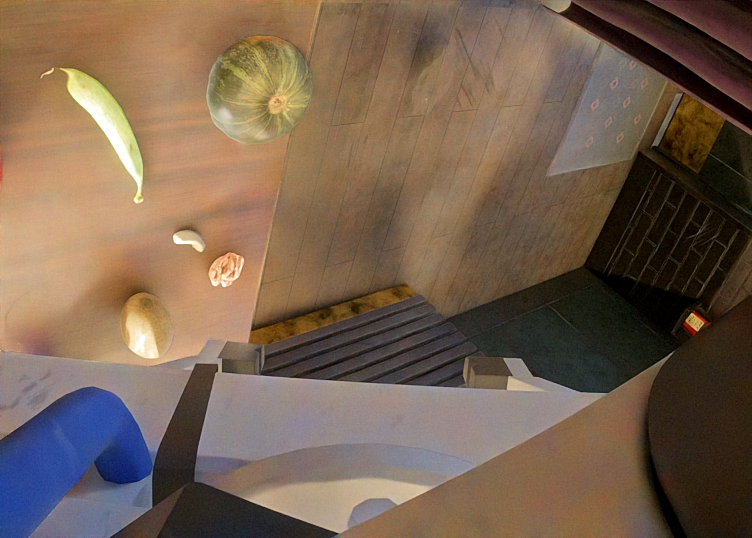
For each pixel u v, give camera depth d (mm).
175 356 637
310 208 2077
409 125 2124
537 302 3285
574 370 2966
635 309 3445
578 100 2630
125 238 520
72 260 500
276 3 478
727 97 1858
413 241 2517
